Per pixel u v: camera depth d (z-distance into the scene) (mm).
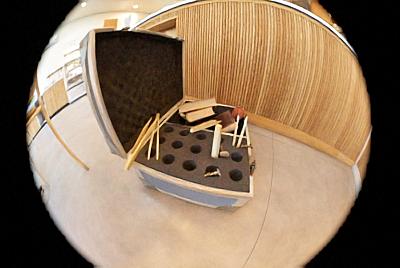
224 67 626
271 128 658
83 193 224
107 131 209
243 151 303
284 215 225
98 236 107
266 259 97
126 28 135
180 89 587
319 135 436
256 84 578
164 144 319
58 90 897
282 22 267
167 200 316
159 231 218
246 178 229
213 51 605
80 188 234
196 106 487
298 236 116
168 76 472
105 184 309
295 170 387
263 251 132
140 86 320
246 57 522
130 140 308
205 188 220
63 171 237
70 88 1253
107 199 259
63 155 324
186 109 492
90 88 144
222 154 291
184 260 140
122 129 275
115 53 178
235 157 313
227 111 544
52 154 258
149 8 2174
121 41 177
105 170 366
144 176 288
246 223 241
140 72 298
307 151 481
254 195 327
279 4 180
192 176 237
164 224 242
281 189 324
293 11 156
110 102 217
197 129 363
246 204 301
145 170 249
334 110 292
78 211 136
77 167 315
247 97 654
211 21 476
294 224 174
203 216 276
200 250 174
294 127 553
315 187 265
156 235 204
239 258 134
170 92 546
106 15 1186
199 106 484
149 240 182
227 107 575
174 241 196
